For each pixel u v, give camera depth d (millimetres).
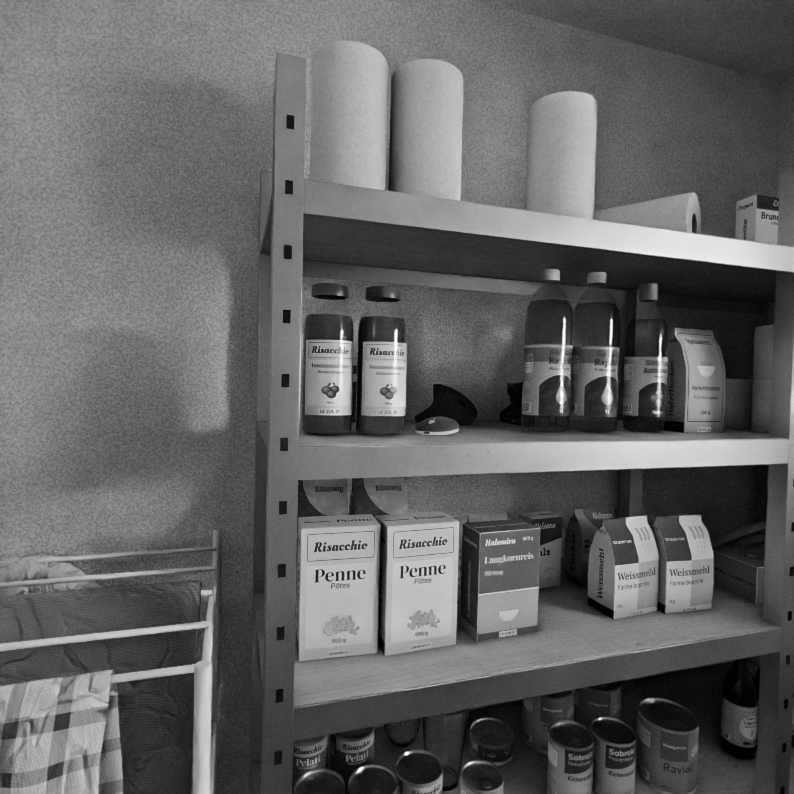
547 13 1165
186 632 707
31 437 903
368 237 840
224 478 1001
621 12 1156
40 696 499
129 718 689
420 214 674
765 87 1388
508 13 1154
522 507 1201
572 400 892
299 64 621
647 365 903
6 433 892
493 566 820
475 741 1011
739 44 1254
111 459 942
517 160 1172
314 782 803
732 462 848
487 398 1166
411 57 1090
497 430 902
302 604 744
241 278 1000
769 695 909
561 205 865
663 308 1307
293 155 622
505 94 1158
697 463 826
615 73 1244
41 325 903
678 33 1220
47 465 911
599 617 912
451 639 802
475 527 841
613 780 903
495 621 824
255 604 931
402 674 720
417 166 788
